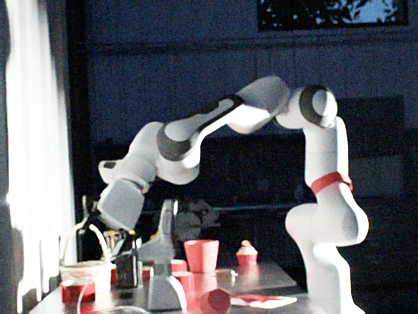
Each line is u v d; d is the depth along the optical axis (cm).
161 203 631.6
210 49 705.3
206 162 695.8
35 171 190.6
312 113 172.9
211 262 218.4
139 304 168.9
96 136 696.7
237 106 165.0
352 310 180.3
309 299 164.9
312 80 707.7
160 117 701.1
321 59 706.8
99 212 154.0
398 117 676.8
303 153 699.5
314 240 182.0
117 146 672.9
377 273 645.6
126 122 699.7
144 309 162.3
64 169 233.6
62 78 235.0
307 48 708.8
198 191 699.7
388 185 706.5
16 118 172.8
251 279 199.7
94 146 671.6
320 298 178.5
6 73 164.5
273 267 222.2
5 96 156.7
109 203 154.7
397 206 648.5
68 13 259.0
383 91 709.9
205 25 706.0
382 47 711.5
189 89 702.4
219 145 696.9
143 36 701.4
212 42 704.9
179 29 704.4
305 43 704.3
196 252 217.0
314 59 708.0
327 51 709.4
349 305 179.9
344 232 172.2
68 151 250.7
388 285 651.6
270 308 156.4
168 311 158.5
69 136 252.0
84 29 690.1
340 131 182.1
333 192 177.8
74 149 257.3
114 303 171.9
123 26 703.1
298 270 675.7
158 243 161.1
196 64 702.2
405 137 676.4
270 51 705.3
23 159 179.8
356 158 706.5
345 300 179.0
